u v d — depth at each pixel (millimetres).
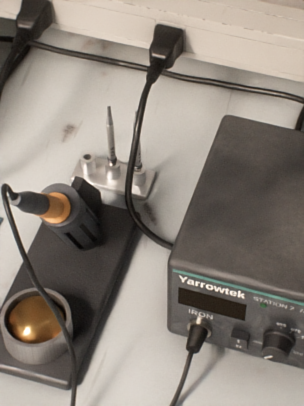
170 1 969
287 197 862
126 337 909
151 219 982
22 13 984
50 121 1053
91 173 1006
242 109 1061
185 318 876
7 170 1017
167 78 1086
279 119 1053
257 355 885
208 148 1031
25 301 881
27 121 1053
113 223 961
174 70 1093
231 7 964
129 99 1070
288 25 950
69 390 880
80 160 997
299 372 889
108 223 961
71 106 1065
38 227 978
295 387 881
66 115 1058
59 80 1085
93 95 1073
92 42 1117
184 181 1008
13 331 873
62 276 928
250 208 855
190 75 1088
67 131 1045
